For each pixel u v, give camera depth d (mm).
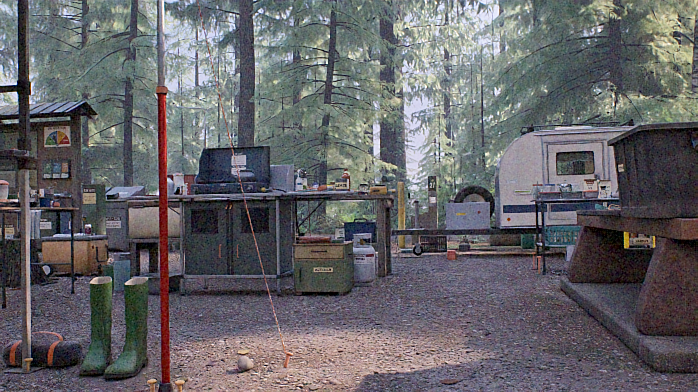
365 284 5413
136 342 2632
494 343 3044
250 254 4949
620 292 4072
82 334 3461
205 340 3259
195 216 5039
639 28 16578
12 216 11631
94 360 2586
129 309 2639
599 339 3087
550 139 7936
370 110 20830
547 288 5056
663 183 2620
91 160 23017
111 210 11300
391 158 26620
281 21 22218
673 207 2618
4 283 4516
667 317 2691
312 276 4872
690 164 2602
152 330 3555
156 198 5226
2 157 2579
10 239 6076
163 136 2242
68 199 8869
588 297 3881
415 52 34196
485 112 26294
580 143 7867
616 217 3595
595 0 17086
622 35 17230
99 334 2687
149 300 4802
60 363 2695
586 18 15625
